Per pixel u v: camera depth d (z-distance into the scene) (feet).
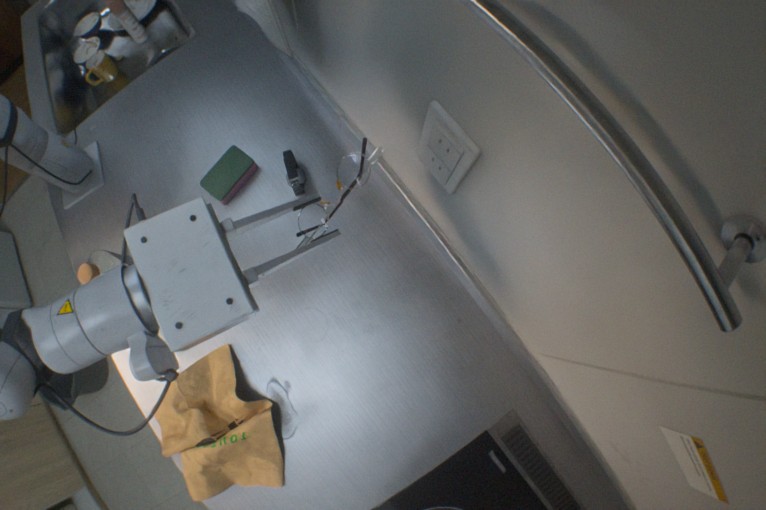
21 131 1.375
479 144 0.990
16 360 0.706
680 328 0.635
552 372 1.602
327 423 1.801
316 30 1.466
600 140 0.416
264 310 1.917
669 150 0.454
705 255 0.361
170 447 1.582
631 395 0.994
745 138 0.317
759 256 0.367
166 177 2.072
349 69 1.465
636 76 0.430
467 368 1.857
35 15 2.496
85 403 4.340
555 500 1.665
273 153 2.095
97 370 4.176
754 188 0.338
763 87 0.256
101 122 2.166
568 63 0.535
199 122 2.145
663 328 0.694
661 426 0.891
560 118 0.644
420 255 1.976
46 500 3.000
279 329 1.898
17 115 1.346
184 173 2.075
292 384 1.841
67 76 2.719
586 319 1.026
